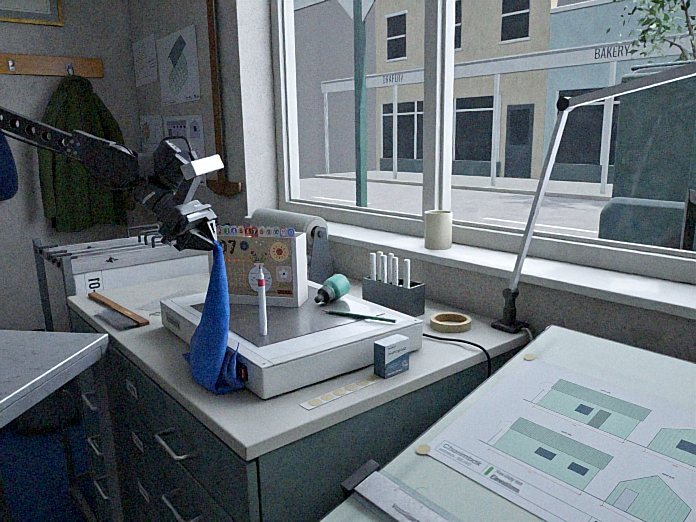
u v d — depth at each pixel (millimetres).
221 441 851
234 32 2018
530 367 988
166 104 2580
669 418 806
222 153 2187
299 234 1218
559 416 861
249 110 2077
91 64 2691
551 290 1180
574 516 694
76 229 2679
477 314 1321
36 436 2541
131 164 970
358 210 1879
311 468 865
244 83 2046
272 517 831
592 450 784
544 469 773
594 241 1254
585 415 850
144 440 1164
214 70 2130
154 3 2522
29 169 2613
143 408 1133
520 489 751
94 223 2732
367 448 938
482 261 1322
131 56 2818
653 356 942
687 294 1027
